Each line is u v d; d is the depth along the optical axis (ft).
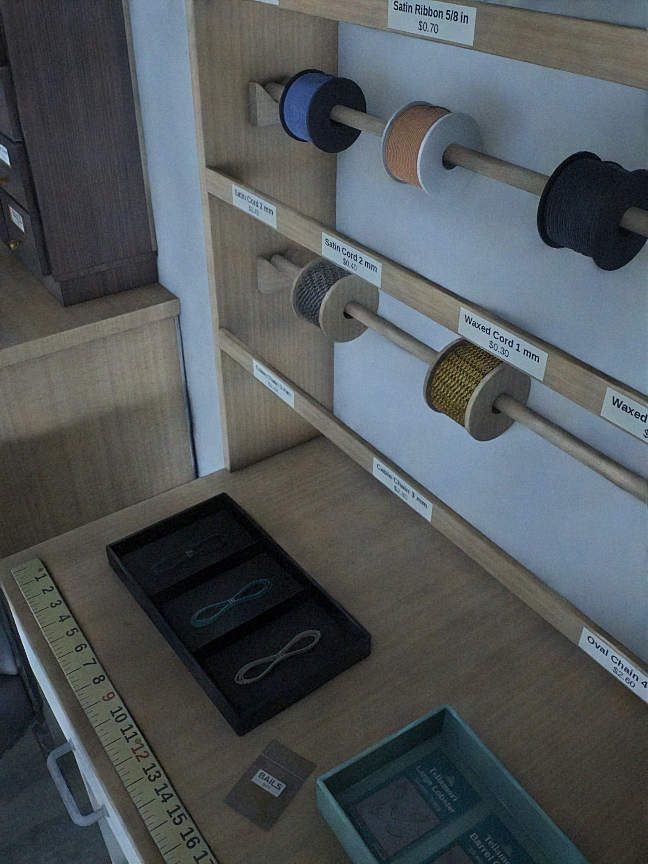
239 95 2.713
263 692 2.625
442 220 2.711
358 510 3.396
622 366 2.289
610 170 1.736
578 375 1.675
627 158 2.041
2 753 4.608
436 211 2.720
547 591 2.015
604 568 2.634
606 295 2.250
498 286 2.598
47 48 4.105
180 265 4.873
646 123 1.961
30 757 5.592
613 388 1.609
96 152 4.538
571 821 2.275
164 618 2.778
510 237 2.479
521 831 2.238
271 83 2.730
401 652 2.780
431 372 2.367
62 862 4.985
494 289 2.618
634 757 2.443
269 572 3.076
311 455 3.711
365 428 3.609
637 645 2.625
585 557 2.693
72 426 5.087
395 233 2.947
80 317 4.835
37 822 5.199
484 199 2.514
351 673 2.706
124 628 2.859
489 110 2.369
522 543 2.952
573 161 1.794
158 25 4.042
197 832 2.226
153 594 2.880
